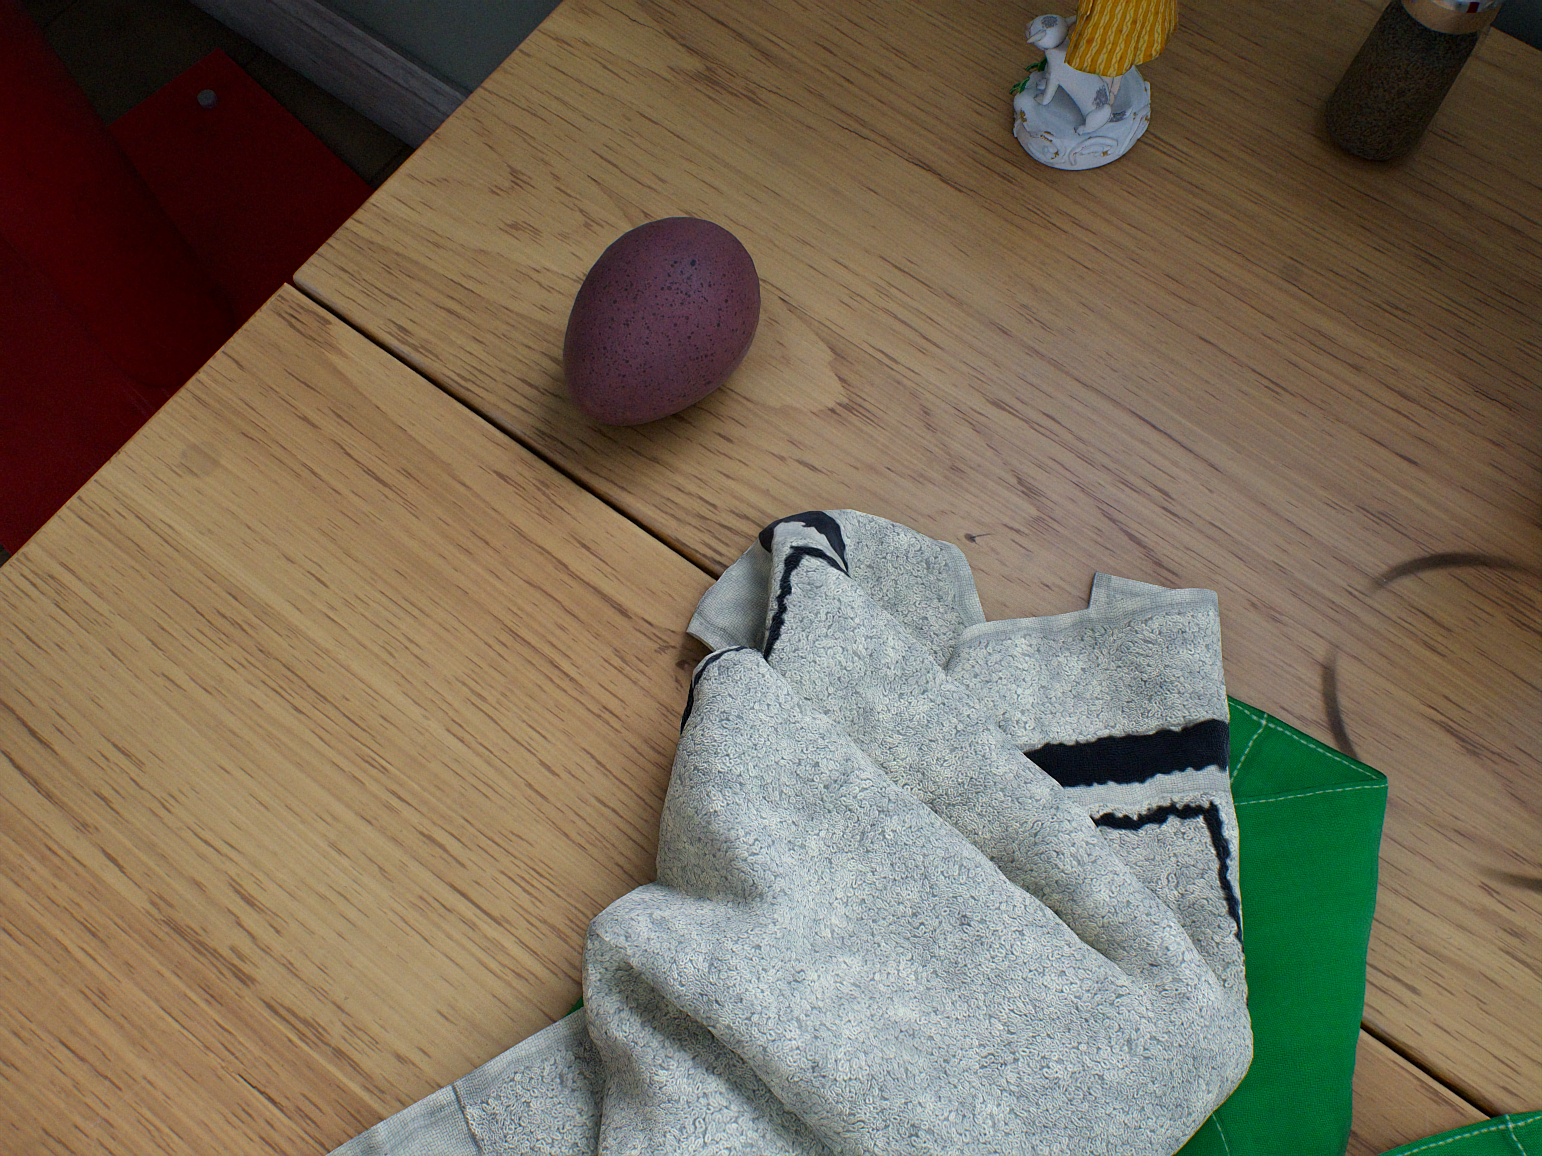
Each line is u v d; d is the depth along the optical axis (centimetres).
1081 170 53.8
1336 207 53.1
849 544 46.5
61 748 46.2
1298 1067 41.2
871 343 51.2
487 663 47.0
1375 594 47.6
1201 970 39.2
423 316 51.8
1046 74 53.5
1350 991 41.6
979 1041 38.9
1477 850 44.6
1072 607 47.5
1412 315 51.4
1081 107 51.7
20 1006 43.4
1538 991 43.1
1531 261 52.2
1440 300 51.6
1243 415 50.0
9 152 102.0
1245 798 44.5
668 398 46.8
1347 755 45.1
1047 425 50.0
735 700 40.8
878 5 56.7
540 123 54.8
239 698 46.7
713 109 55.0
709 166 54.0
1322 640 47.1
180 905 44.4
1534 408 50.0
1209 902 42.3
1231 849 42.9
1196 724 44.2
